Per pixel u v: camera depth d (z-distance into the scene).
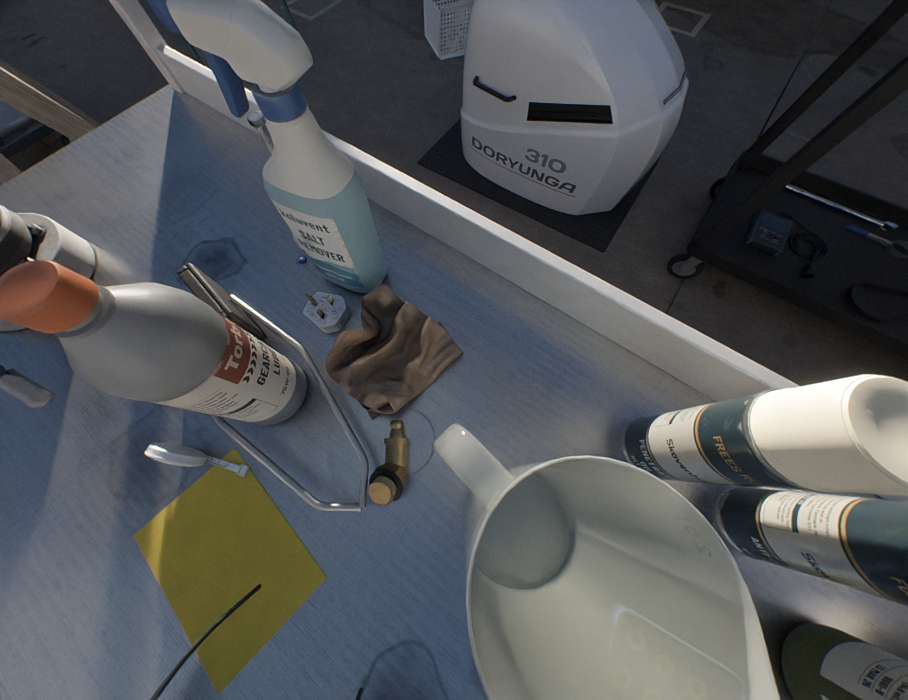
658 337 0.338
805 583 0.296
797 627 0.278
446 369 0.384
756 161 1.341
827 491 0.183
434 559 0.310
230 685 0.278
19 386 0.254
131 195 0.508
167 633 0.293
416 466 0.343
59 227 0.428
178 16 0.190
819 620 0.285
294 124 0.232
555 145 1.229
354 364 0.356
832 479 0.170
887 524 0.200
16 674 0.284
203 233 0.475
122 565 0.314
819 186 1.282
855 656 0.238
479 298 0.421
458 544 0.314
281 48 0.185
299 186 0.268
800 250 1.185
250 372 0.265
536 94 1.134
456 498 0.330
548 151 1.264
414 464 0.344
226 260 0.454
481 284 0.429
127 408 0.375
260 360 0.279
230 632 0.292
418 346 0.364
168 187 0.513
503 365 0.384
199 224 0.482
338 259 0.353
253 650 0.286
